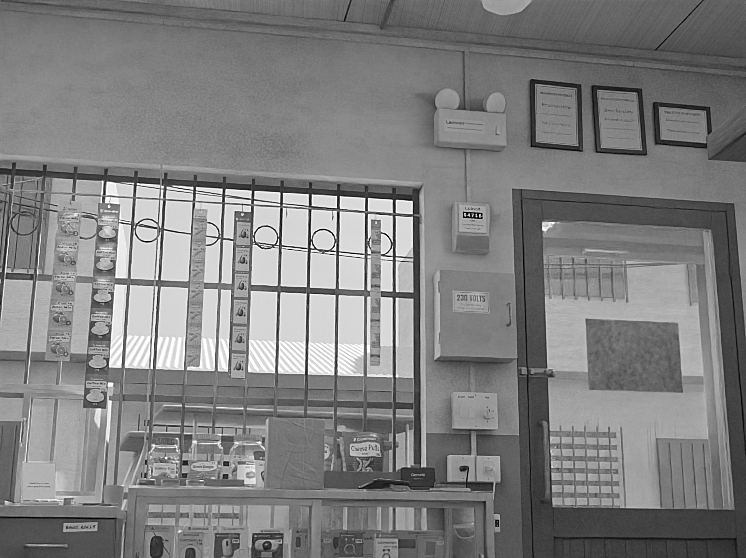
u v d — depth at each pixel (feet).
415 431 11.914
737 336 12.639
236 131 12.155
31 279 11.613
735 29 12.823
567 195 12.704
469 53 12.950
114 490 10.692
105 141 11.847
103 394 10.900
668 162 13.065
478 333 11.730
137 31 12.245
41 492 10.523
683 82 13.394
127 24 12.245
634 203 12.839
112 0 12.209
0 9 11.989
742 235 12.994
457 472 11.469
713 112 13.362
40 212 11.776
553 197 12.665
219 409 17.456
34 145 11.690
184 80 12.197
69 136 11.787
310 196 12.392
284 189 12.398
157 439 10.758
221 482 9.952
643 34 12.962
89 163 11.874
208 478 10.701
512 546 11.522
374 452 10.819
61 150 11.731
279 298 12.018
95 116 11.899
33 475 10.528
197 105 12.149
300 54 12.542
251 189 12.294
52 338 10.948
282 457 9.799
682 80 13.398
